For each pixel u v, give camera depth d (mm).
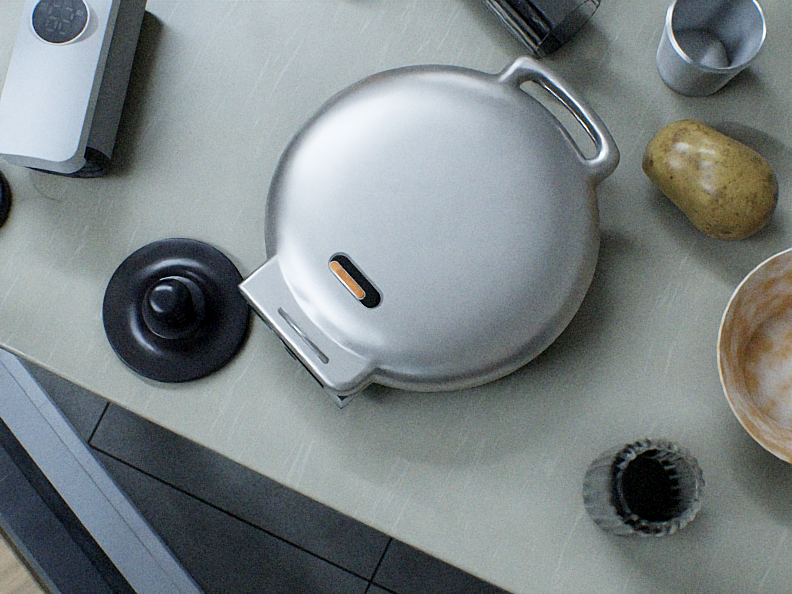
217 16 949
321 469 887
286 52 944
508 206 831
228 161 928
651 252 917
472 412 895
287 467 887
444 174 834
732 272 914
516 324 820
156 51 944
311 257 826
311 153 841
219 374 899
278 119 934
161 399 896
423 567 1599
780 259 854
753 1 875
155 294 862
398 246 825
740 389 870
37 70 842
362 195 832
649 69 943
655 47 946
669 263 915
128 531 1459
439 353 817
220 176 926
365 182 833
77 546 1356
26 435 1479
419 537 879
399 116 843
